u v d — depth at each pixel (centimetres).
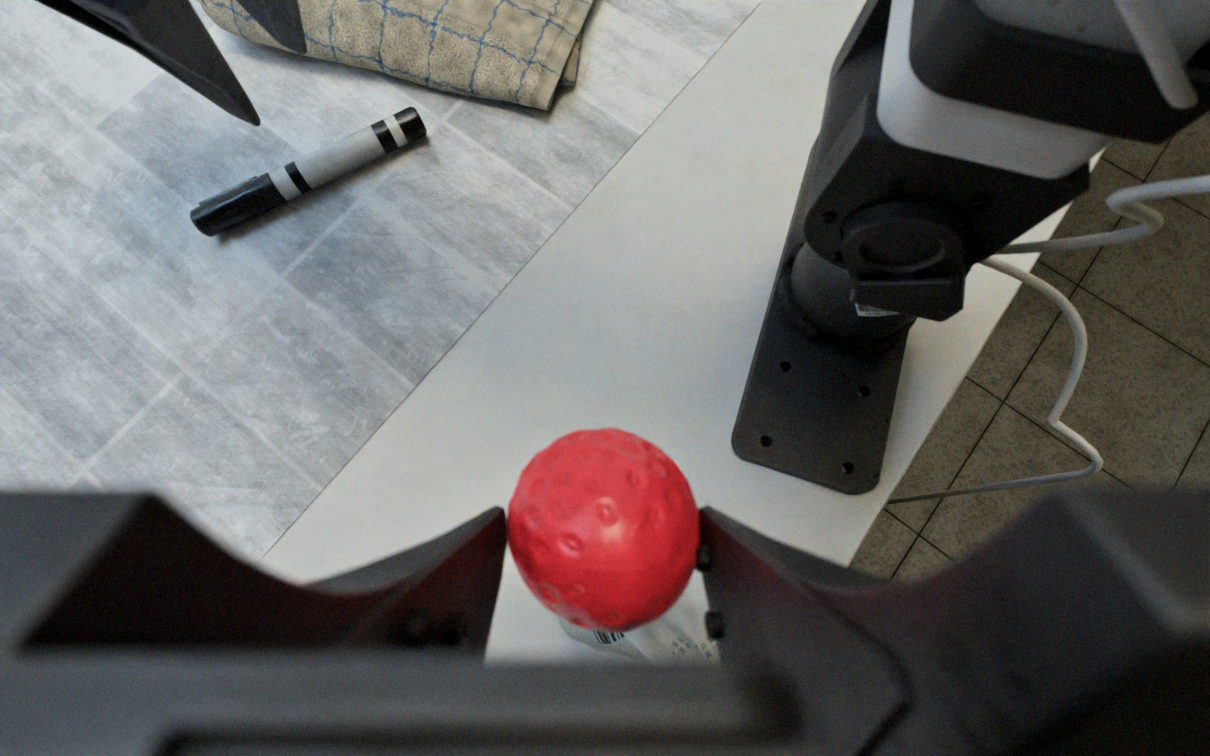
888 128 15.1
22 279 30.9
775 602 8.8
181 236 31.6
